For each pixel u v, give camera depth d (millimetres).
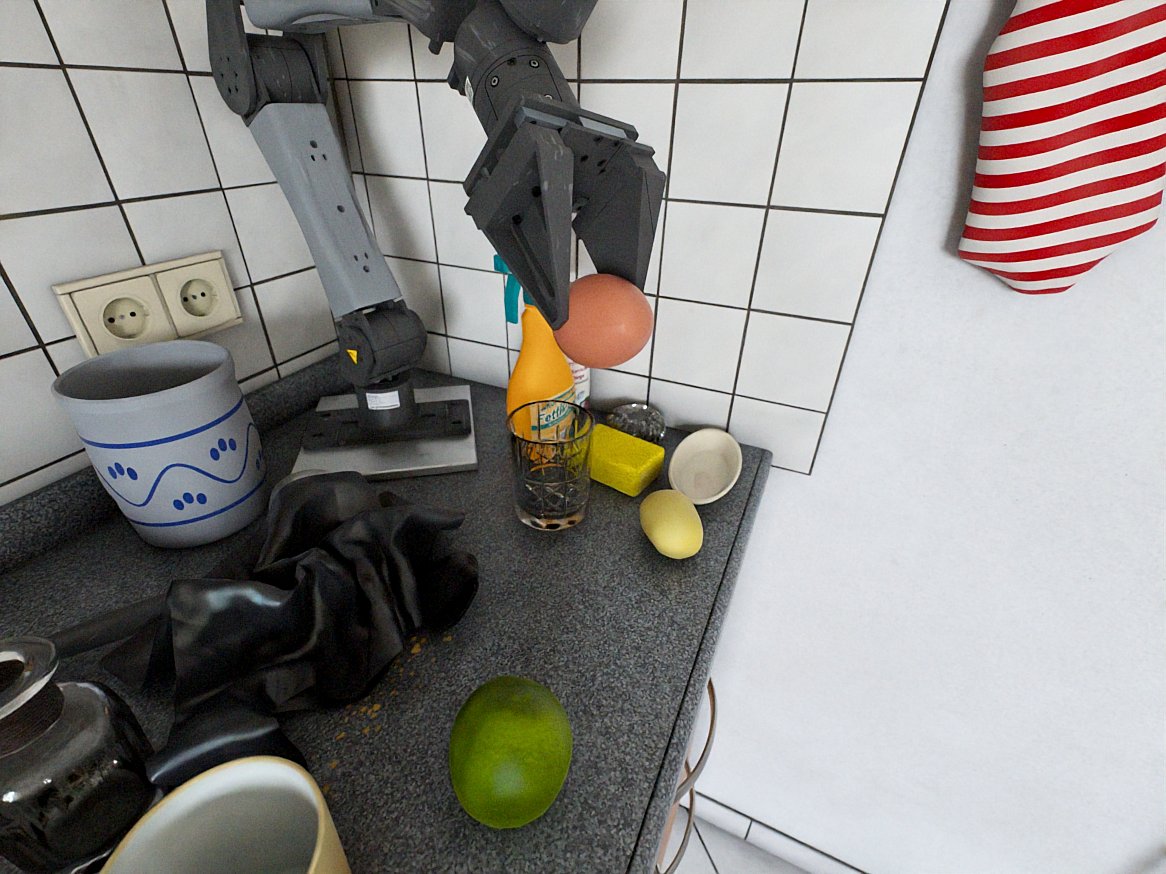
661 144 551
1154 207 413
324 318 746
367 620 404
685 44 504
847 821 921
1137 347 473
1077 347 490
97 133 485
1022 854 793
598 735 362
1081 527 558
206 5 485
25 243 460
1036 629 628
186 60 533
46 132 456
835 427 616
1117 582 568
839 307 551
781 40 473
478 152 638
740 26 481
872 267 528
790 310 572
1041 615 618
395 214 728
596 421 711
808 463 645
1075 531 562
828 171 502
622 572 485
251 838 272
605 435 615
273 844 279
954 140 460
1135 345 473
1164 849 691
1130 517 536
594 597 461
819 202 516
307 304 717
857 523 660
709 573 486
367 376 587
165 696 383
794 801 956
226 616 379
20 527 488
